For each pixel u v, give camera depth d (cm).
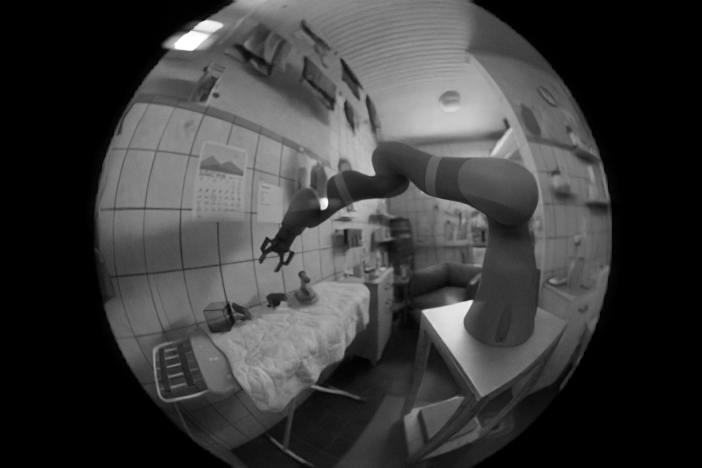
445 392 59.1
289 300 63.1
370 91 125.7
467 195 29.9
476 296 32.1
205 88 21.3
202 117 30.6
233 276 49.4
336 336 43.5
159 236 23.1
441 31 32.3
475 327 27.0
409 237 227.1
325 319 46.4
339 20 36.7
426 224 243.7
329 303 61.1
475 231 204.2
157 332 14.3
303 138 87.2
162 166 21.2
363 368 102.7
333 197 56.1
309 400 66.2
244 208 55.6
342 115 134.9
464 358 20.8
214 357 20.1
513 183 18.2
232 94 39.0
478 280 99.2
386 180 53.9
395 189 56.3
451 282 157.5
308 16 28.2
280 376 23.4
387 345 132.2
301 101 82.0
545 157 36.5
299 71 74.5
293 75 70.3
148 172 16.1
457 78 82.4
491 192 23.0
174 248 28.5
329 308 56.0
